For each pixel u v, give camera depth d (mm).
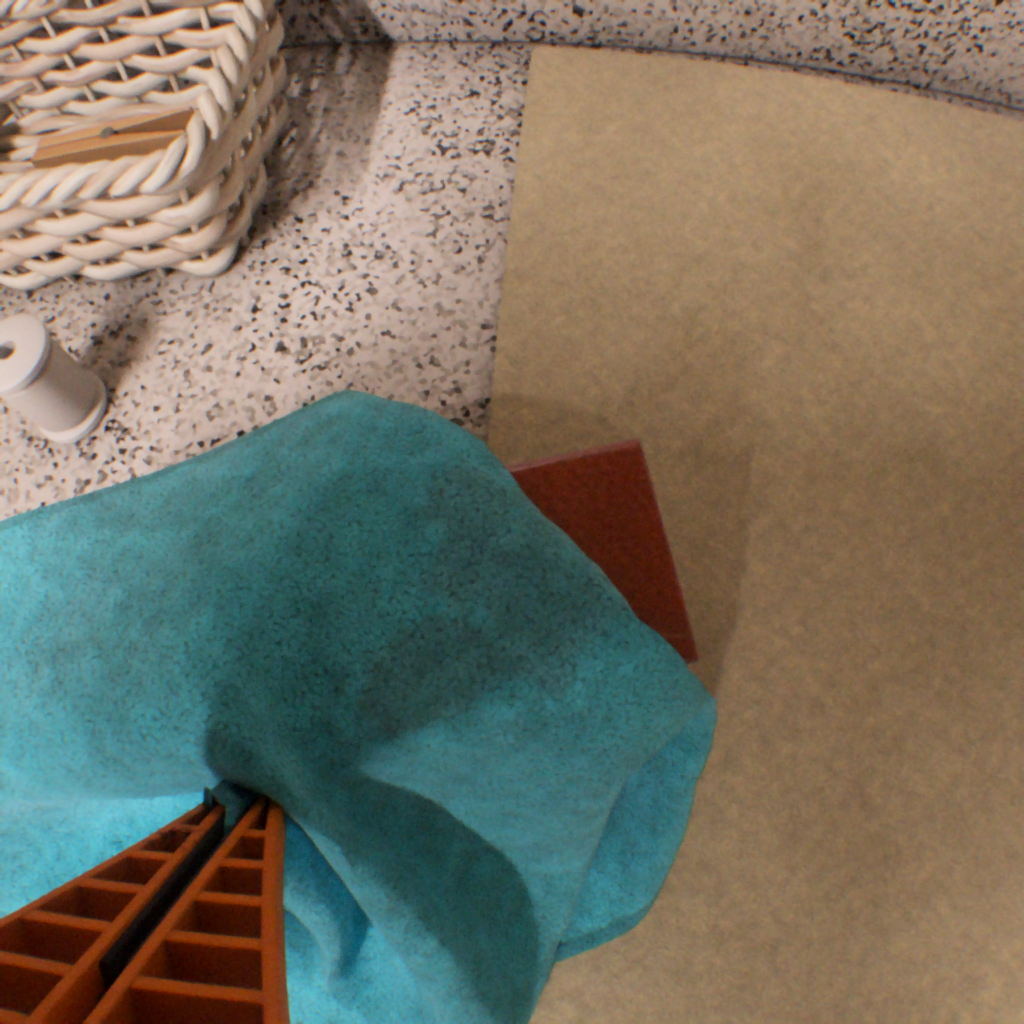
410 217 270
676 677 130
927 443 229
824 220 259
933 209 260
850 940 185
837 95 280
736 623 215
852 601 215
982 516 221
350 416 156
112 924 81
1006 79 267
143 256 244
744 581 218
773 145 271
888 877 189
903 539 219
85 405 240
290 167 281
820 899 189
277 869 101
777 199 262
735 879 192
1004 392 234
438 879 156
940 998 177
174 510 152
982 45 255
